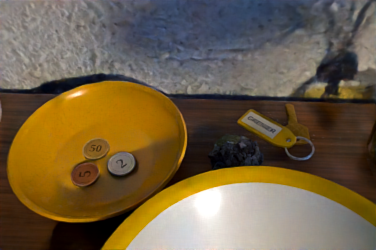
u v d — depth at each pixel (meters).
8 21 0.389
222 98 0.431
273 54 0.381
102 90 0.385
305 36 0.363
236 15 0.355
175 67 0.407
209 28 0.368
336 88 0.403
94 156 0.353
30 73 0.437
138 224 0.263
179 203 0.274
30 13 0.379
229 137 0.339
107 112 0.386
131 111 0.382
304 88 0.408
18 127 0.397
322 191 0.270
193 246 0.277
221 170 0.286
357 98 0.409
